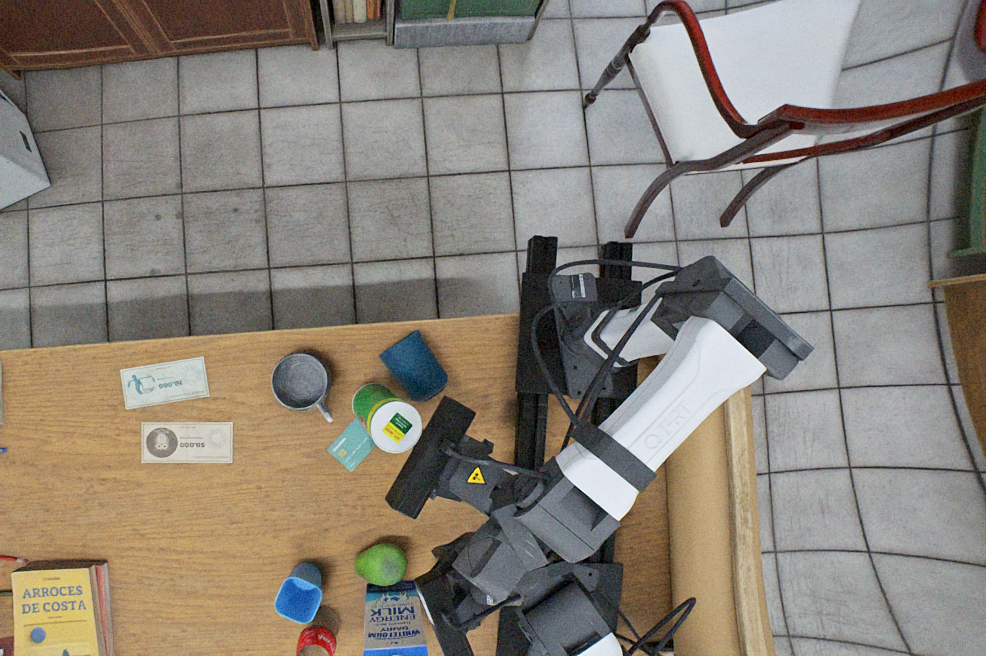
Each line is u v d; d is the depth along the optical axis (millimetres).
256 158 1915
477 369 944
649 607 932
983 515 1895
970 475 1899
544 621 580
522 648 882
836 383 1906
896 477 1896
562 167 1923
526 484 519
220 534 931
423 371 868
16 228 1900
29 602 875
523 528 514
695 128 1445
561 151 1925
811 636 1875
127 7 1587
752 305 435
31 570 881
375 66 1930
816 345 1910
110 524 930
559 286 893
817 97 1443
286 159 1916
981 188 1873
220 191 1910
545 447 940
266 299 1899
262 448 936
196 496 933
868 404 1904
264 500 933
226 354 941
